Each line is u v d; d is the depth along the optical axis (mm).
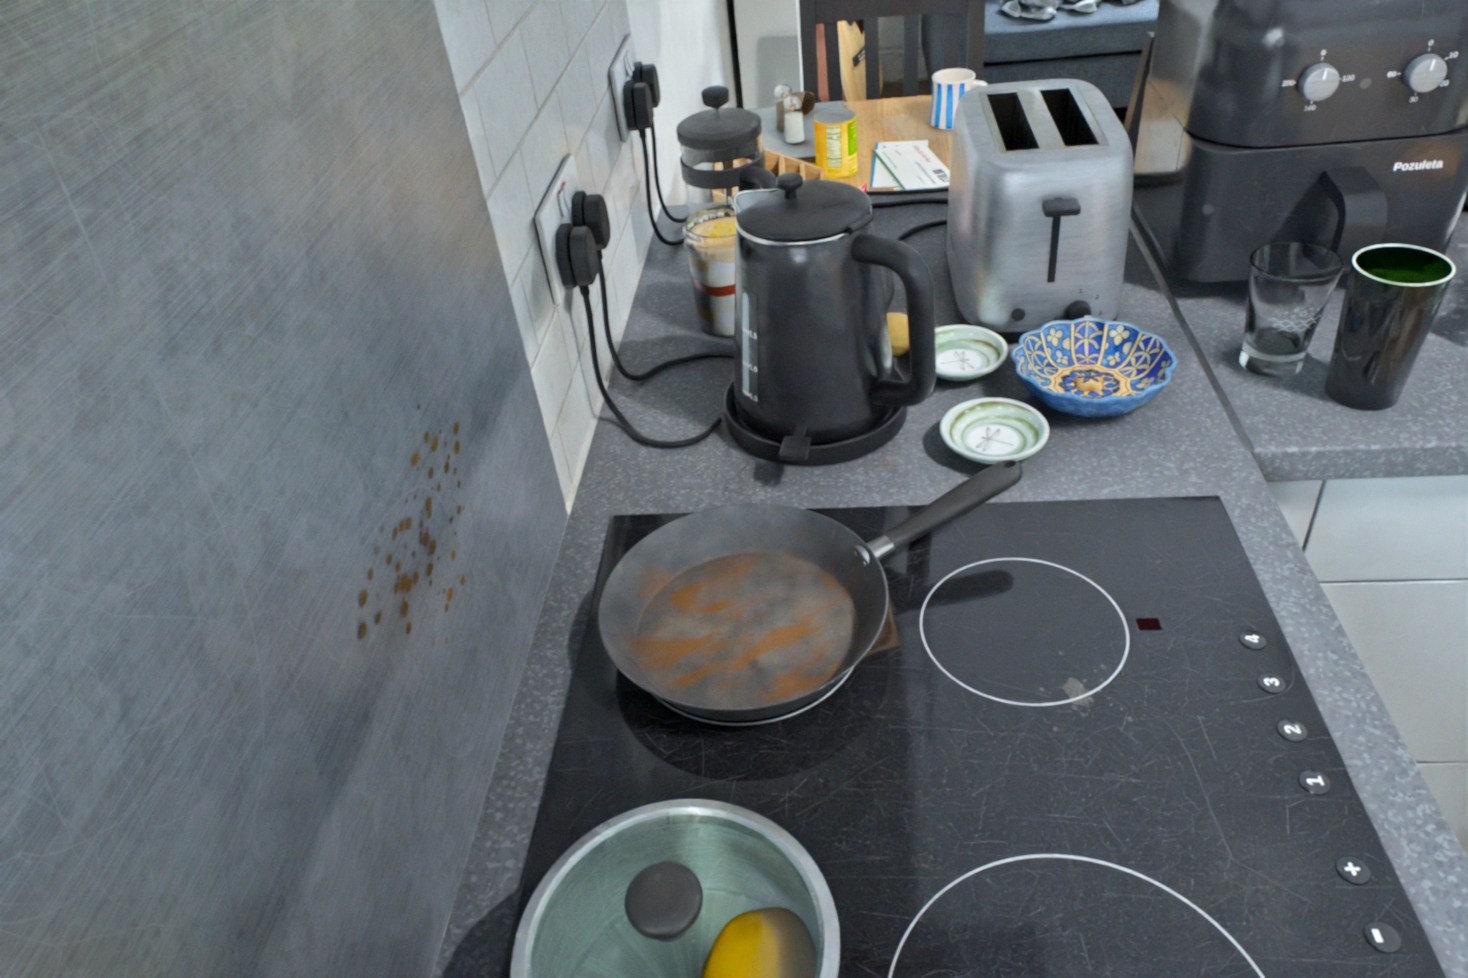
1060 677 746
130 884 375
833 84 2433
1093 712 719
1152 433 964
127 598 378
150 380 395
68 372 354
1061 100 1159
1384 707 707
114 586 372
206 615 423
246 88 466
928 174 1868
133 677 380
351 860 533
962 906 620
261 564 463
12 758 326
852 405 957
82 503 358
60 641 347
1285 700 712
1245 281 1159
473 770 701
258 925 452
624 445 1034
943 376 1043
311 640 502
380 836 566
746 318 938
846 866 647
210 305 433
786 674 768
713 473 984
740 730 737
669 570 860
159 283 402
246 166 463
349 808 533
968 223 1067
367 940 548
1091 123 1061
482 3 789
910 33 2358
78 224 362
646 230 1395
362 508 558
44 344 345
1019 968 588
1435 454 919
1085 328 1052
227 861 432
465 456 707
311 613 503
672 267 1330
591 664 801
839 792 690
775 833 567
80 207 363
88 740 357
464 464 705
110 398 374
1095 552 841
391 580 589
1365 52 964
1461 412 943
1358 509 987
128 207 387
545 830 690
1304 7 954
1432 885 609
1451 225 1064
